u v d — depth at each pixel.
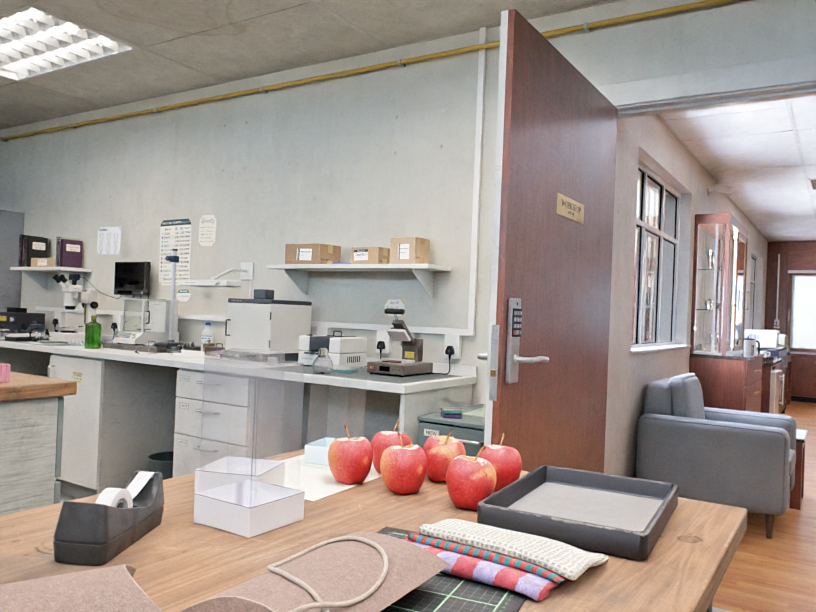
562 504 1.031
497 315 1.995
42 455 1.989
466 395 3.174
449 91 3.346
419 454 1.076
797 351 10.731
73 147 5.043
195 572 0.733
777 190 6.824
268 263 3.962
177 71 4.034
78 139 5.012
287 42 3.522
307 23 3.278
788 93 2.604
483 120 3.242
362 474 1.122
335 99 3.728
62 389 2.013
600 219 2.739
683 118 4.556
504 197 1.993
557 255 2.344
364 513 0.970
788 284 10.822
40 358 4.757
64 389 2.018
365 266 3.312
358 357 3.389
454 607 0.665
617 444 3.927
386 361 3.129
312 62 3.795
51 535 0.829
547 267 2.269
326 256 3.537
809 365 10.591
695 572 0.792
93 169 4.902
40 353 4.756
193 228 4.315
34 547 0.787
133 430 3.955
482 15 3.112
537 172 2.172
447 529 0.798
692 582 0.761
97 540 0.737
